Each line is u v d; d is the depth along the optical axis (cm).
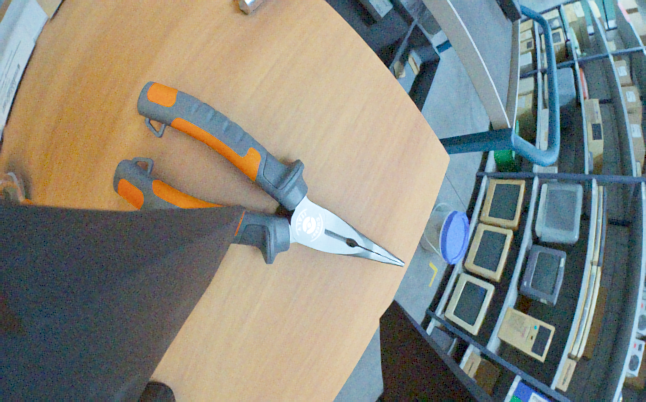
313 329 16.0
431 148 19.6
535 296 80.6
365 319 17.8
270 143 13.9
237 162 11.1
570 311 73.9
